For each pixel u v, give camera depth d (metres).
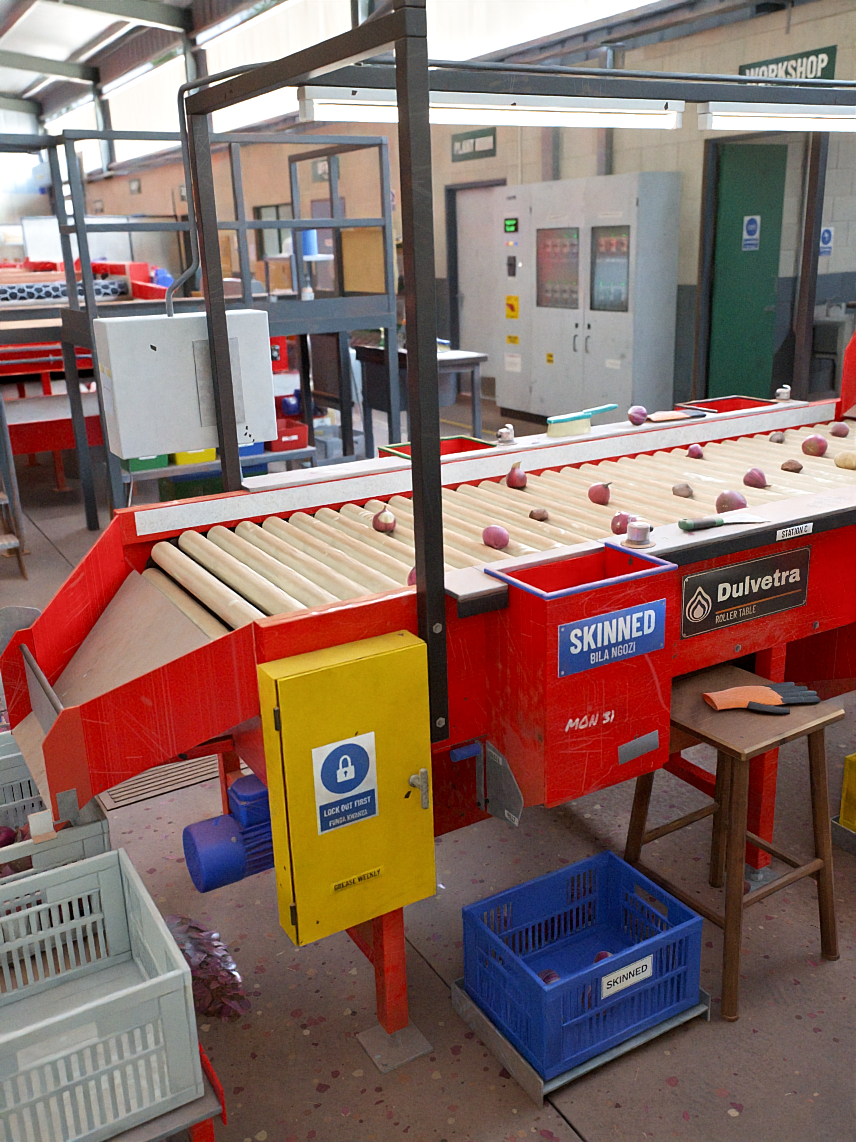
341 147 6.192
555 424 3.225
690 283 7.820
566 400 8.694
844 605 2.551
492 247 10.124
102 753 1.920
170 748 1.894
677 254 7.864
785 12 6.709
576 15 8.554
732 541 2.170
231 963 2.433
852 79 6.384
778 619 2.439
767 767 2.555
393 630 1.896
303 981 2.375
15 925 1.990
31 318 6.353
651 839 2.433
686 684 2.364
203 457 5.755
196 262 2.563
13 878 1.961
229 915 2.616
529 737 1.933
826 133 3.490
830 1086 2.046
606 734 1.958
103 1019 1.548
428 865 1.968
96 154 21.959
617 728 1.969
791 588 2.432
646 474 3.098
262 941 2.514
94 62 20.915
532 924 2.307
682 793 3.105
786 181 8.172
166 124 17.816
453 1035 2.200
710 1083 2.060
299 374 7.319
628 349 7.918
